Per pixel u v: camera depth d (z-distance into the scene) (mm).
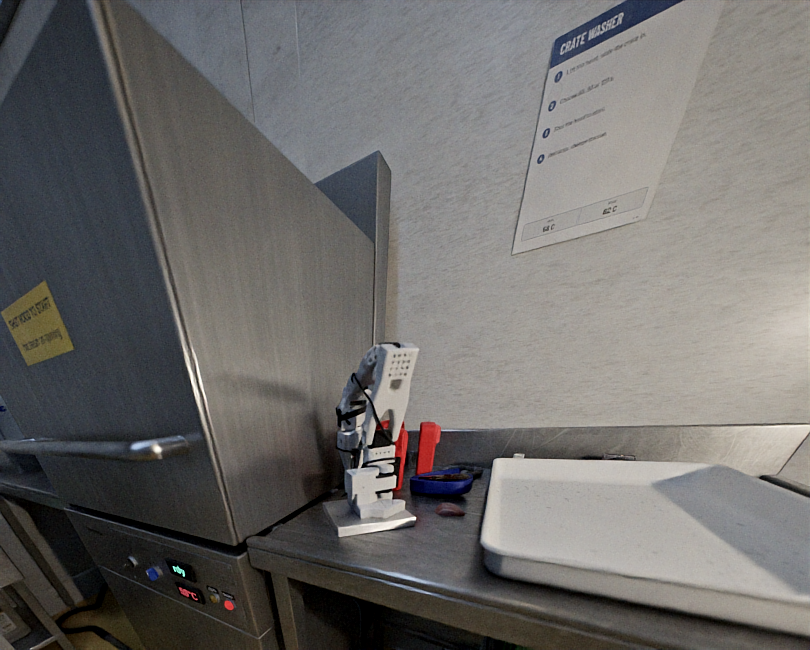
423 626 1220
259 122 711
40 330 433
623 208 510
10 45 939
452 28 514
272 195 368
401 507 485
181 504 464
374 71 582
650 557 339
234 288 349
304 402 517
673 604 255
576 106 487
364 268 597
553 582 296
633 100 460
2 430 1451
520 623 278
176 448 373
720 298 505
